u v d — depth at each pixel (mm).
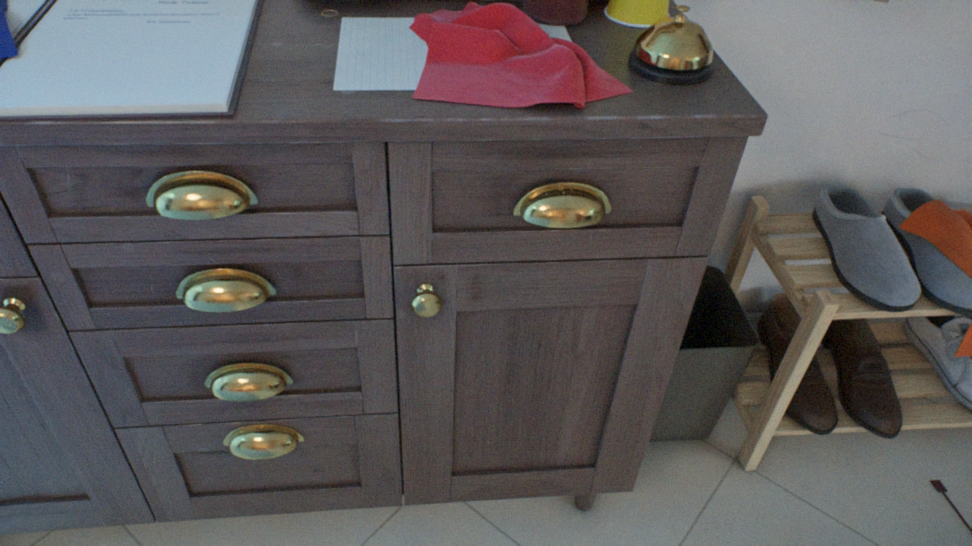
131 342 810
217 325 807
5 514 998
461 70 712
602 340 894
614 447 1034
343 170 697
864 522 1241
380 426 952
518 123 650
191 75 660
